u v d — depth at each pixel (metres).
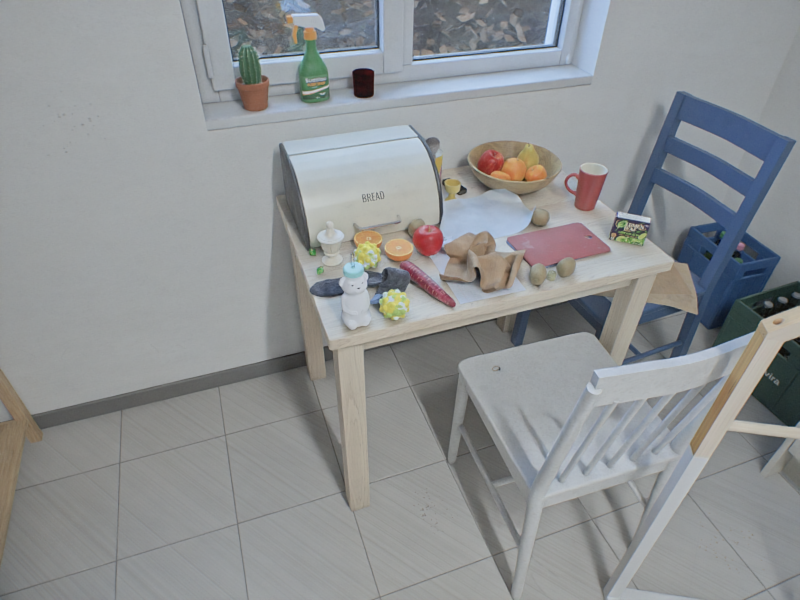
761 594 1.478
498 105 1.708
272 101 1.549
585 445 1.079
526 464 1.259
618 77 1.795
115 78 1.311
